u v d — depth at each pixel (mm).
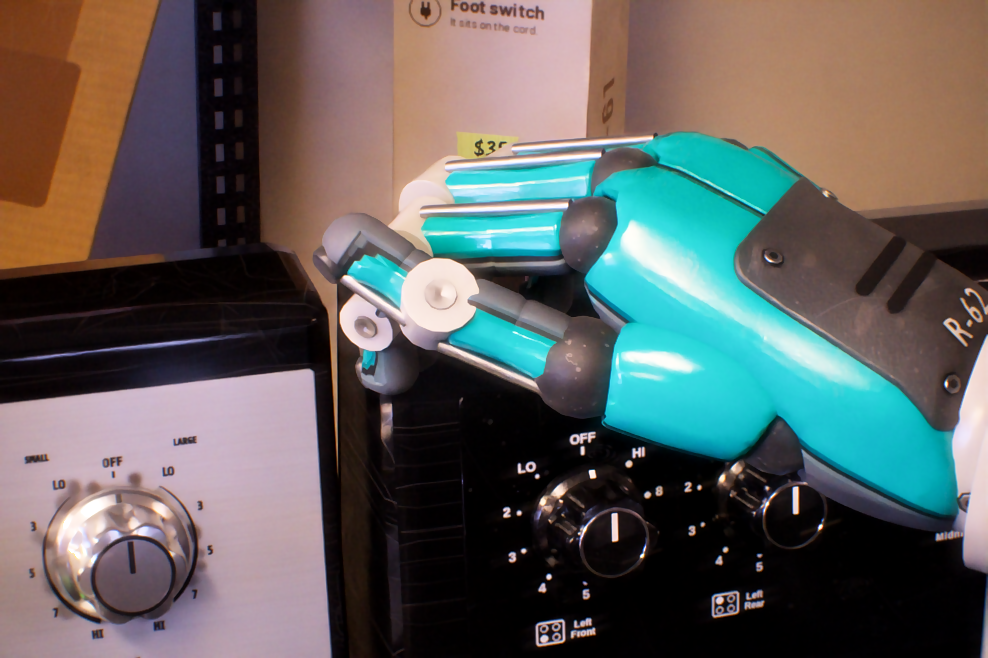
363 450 793
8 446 756
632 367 290
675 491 797
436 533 771
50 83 1101
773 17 1648
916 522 297
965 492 288
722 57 1648
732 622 819
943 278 298
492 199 316
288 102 1543
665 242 291
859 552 831
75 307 769
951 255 825
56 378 757
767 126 1686
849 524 826
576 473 773
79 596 768
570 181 308
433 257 307
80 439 765
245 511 793
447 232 306
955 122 1745
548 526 770
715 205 297
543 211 299
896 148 1736
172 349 769
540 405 771
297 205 1578
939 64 1717
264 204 1569
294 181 1570
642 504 783
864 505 297
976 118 1751
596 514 754
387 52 1553
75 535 761
